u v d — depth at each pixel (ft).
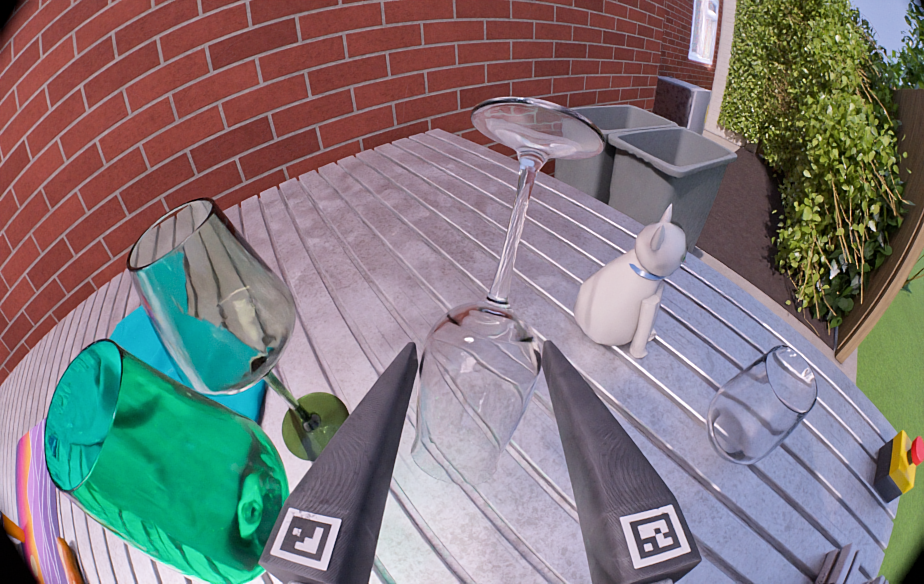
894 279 2.106
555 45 3.398
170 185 1.834
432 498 0.765
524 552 0.669
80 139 1.033
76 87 0.792
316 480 0.251
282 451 0.841
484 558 0.636
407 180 2.084
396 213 1.810
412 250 1.543
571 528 0.679
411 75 2.687
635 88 4.876
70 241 1.261
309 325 1.226
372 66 2.422
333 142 2.624
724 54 10.219
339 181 2.152
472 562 0.629
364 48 2.278
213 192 2.135
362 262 1.494
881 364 3.136
